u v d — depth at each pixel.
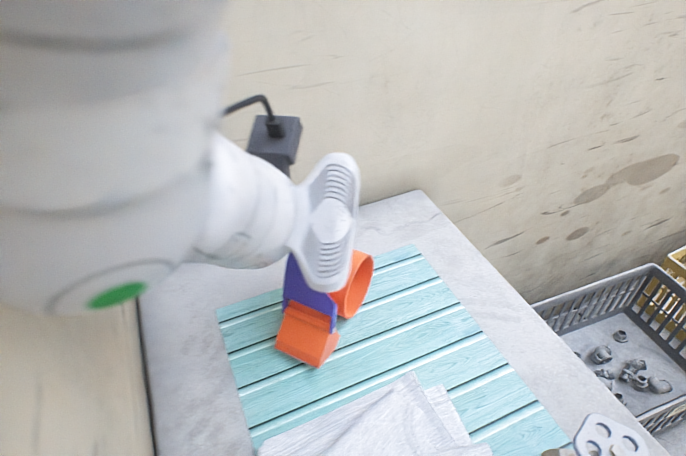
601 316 1.242
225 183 0.211
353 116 0.579
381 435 0.414
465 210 0.798
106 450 0.303
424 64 0.574
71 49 0.069
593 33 0.660
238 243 0.234
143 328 0.521
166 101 0.092
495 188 0.794
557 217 0.941
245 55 0.476
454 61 0.590
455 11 0.545
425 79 0.589
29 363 0.233
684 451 1.000
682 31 0.738
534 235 0.948
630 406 1.074
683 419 1.031
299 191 0.293
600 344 1.200
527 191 0.839
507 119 0.698
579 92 0.727
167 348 0.500
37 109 0.078
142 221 0.121
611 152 0.873
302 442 0.417
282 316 0.528
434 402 0.445
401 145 0.642
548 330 0.508
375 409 0.430
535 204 0.877
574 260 1.100
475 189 0.773
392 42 0.536
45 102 0.077
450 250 0.604
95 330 0.360
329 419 0.433
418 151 0.663
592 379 0.463
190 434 0.429
